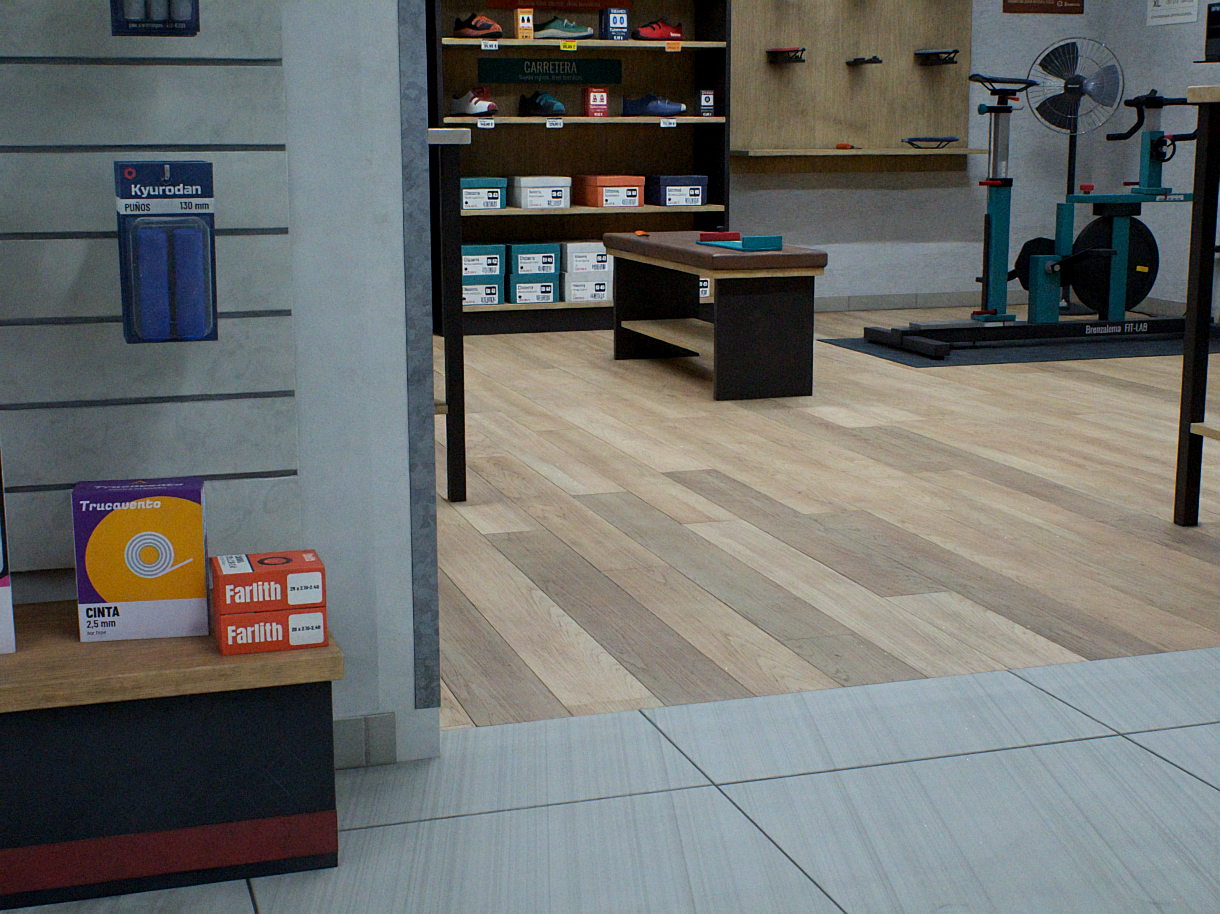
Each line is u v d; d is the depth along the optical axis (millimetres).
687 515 3751
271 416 2150
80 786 1867
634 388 5570
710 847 2026
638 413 5085
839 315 7699
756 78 7526
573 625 2927
